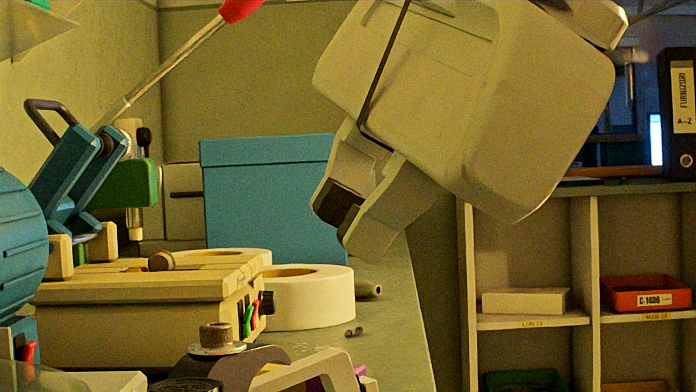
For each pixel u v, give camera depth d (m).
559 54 0.368
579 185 2.459
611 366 2.738
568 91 0.370
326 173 0.488
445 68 0.410
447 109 0.392
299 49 2.742
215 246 1.584
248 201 1.585
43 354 0.889
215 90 2.757
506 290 2.608
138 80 2.505
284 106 2.753
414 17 0.467
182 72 2.757
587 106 0.374
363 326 1.132
